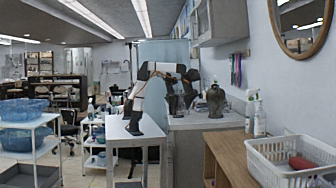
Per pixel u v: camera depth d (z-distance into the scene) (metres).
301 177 0.532
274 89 1.235
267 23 1.312
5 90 9.754
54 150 3.883
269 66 1.304
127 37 11.813
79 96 7.781
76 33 8.364
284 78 1.117
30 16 5.287
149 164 3.313
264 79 1.377
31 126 2.236
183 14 5.313
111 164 1.597
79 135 5.021
